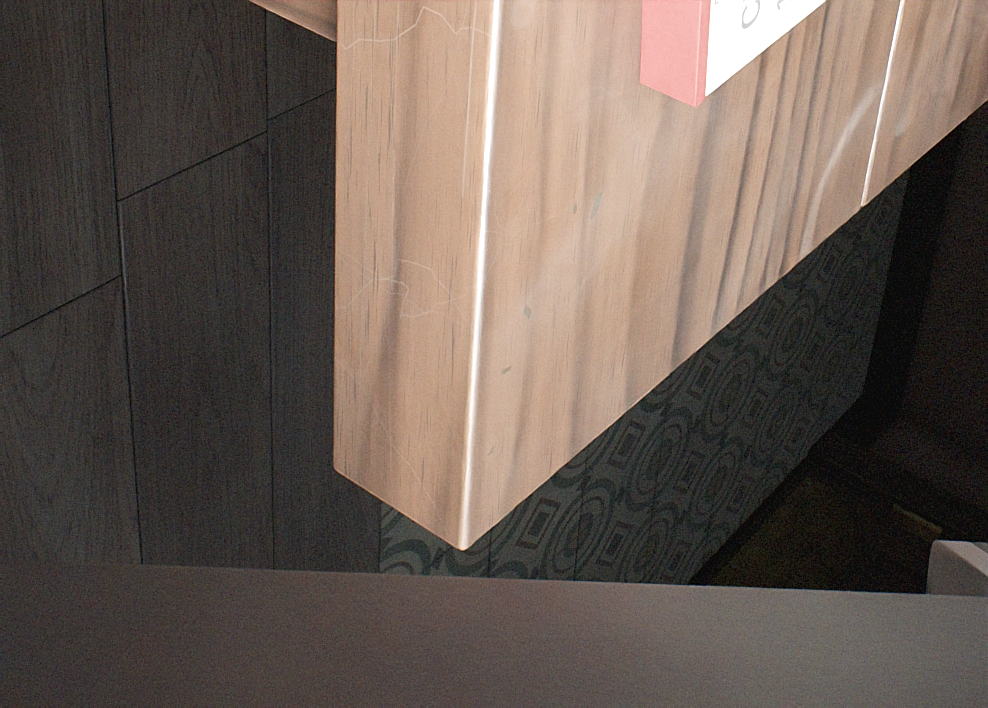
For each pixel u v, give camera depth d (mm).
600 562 2269
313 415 1521
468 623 61
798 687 59
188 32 1201
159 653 56
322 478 1573
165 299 1283
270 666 56
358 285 312
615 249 334
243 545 1497
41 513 1247
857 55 417
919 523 2829
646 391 375
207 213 1290
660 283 360
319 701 53
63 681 53
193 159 1254
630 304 350
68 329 1202
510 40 271
